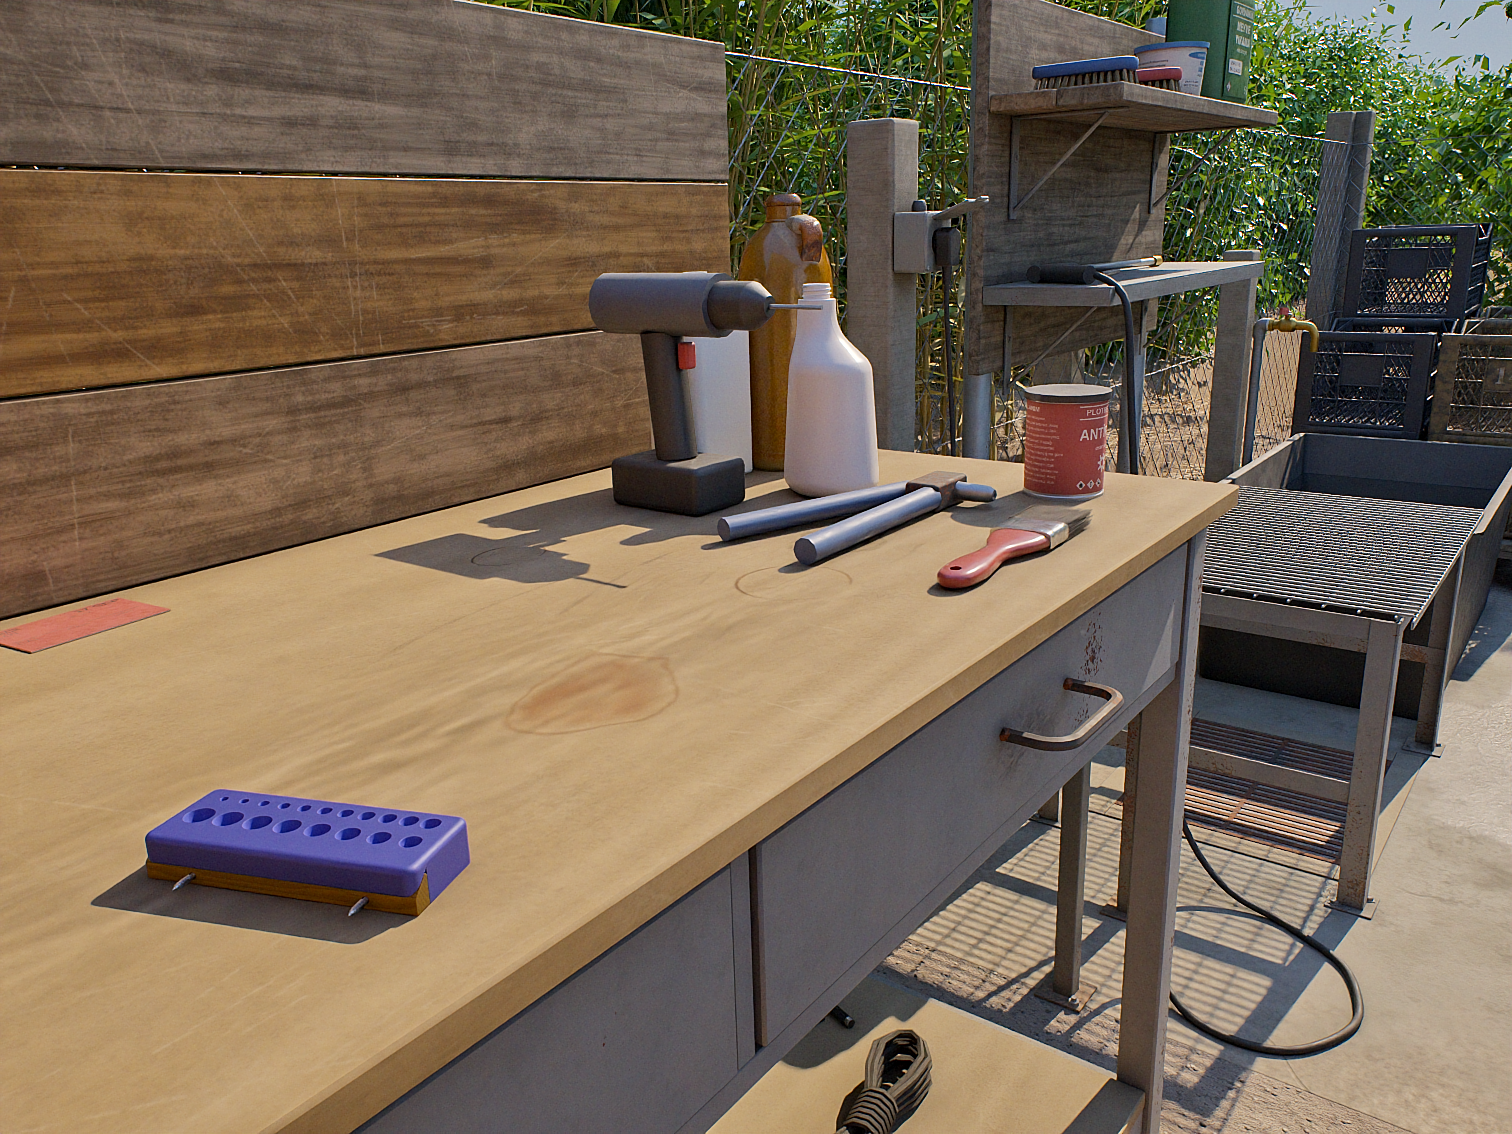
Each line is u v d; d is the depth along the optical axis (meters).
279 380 0.960
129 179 0.846
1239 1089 1.551
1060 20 2.064
